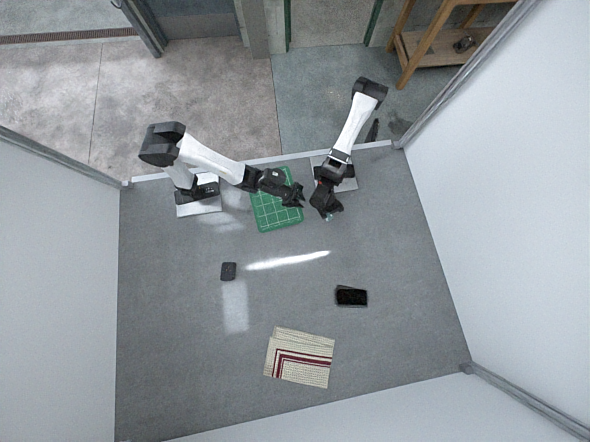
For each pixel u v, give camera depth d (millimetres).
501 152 530
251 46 1976
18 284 495
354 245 828
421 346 749
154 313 748
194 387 699
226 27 2077
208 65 2069
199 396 693
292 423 639
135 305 753
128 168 1787
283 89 2028
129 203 841
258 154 1855
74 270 626
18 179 529
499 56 498
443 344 753
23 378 477
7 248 487
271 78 2055
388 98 2041
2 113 1875
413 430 541
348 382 716
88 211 702
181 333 736
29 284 516
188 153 462
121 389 691
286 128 1927
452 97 645
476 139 591
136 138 1856
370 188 888
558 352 480
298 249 818
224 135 1890
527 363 554
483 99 553
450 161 693
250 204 855
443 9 1413
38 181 572
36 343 510
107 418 649
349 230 842
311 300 775
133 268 782
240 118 1937
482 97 554
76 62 2031
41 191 575
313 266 804
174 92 1983
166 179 870
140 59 2062
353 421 605
